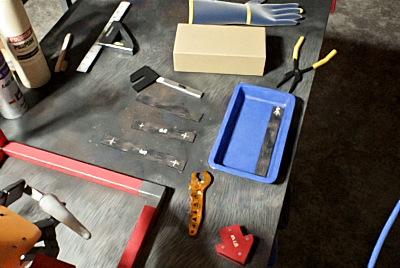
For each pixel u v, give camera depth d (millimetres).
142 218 770
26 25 892
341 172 1908
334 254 1671
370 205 1803
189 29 1045
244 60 994
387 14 2622
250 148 892
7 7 836
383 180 1879
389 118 2101
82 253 756
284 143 865
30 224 502
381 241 374
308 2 1215
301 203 1814
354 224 1749
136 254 729
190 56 999
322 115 2119
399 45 2440
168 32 1140
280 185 838
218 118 948
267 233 775
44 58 996
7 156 892
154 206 784
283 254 1674
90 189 839
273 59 1067
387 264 1643
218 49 997
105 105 978
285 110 951
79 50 1099
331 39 2482
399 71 2307
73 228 405
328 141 2018
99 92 1004
